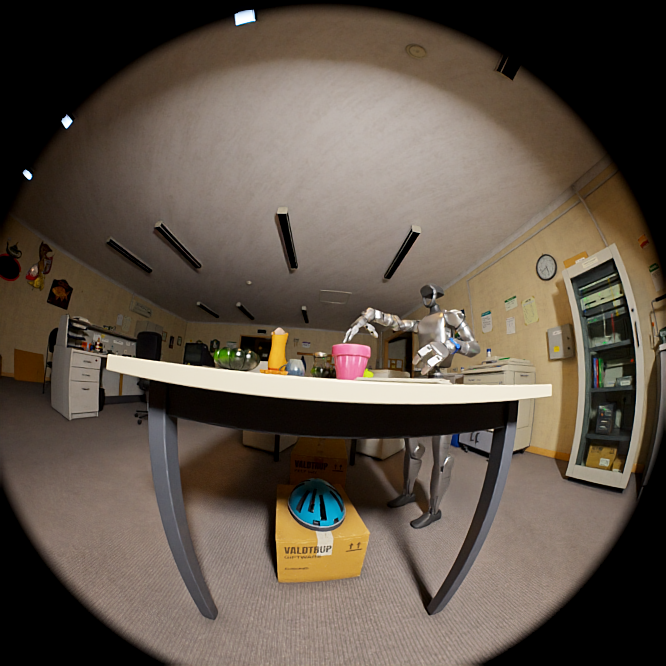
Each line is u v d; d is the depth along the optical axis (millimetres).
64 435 669
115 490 561
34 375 1074
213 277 3738
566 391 1040
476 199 1389
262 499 979
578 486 435
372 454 1789
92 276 2553
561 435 993
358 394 220
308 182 1619
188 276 3618
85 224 1292
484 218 1598
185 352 2962
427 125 800
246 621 205
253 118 855
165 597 175
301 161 1358
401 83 484
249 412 275
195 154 1087
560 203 764
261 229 2377
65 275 1736
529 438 1343
